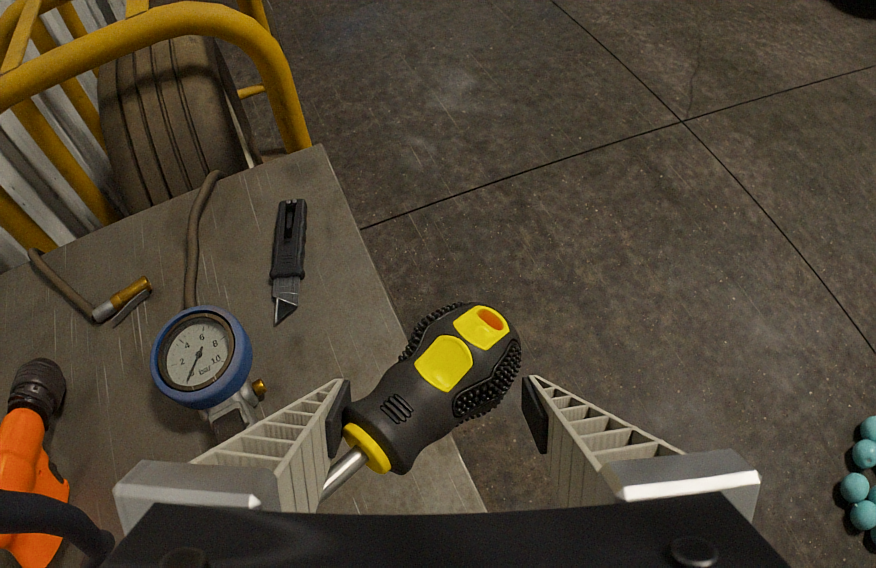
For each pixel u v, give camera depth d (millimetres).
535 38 2114
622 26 2185
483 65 2006
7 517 118
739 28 2233
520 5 2268
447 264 1507
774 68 2061
